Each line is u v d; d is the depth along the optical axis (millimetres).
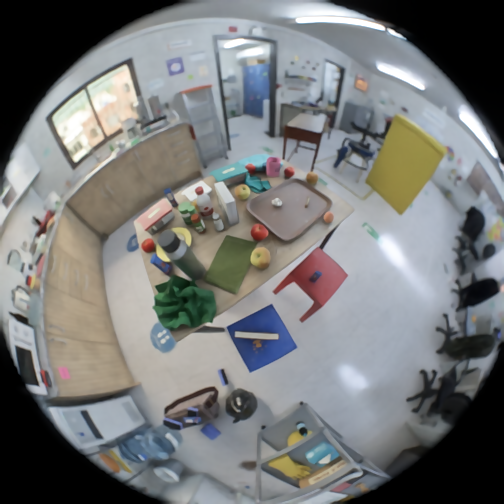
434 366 641
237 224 653
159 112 1068
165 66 707
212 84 1279
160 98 1081
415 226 1565
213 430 667
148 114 1069
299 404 804
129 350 984
